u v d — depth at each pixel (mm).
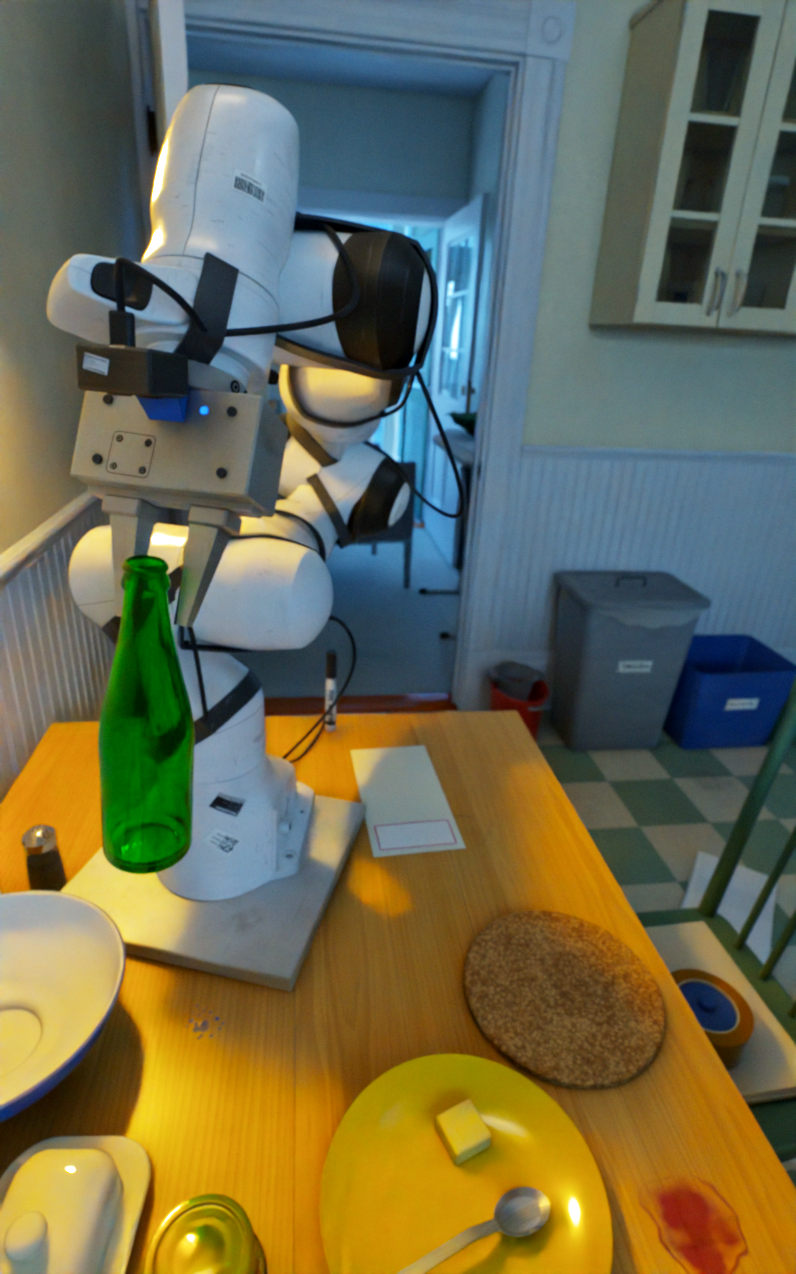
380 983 661
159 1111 544
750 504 2470
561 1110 541
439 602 3737
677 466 2374
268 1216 483
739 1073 880
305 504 844
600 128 1940
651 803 2165
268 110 415
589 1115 557
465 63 1870
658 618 2208
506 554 2403
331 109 4078
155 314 384
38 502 1093
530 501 2354
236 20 1724
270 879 753
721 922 1141
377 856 822
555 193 1990
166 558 607
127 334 358
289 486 887
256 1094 559
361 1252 457
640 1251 474
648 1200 503
